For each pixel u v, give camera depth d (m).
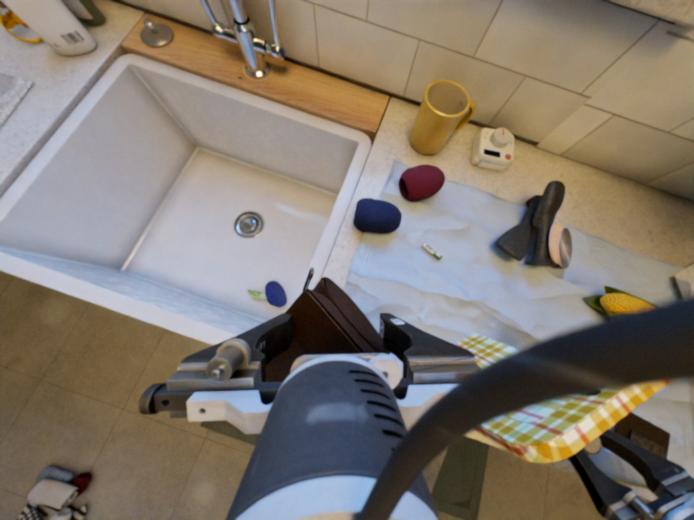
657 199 0.475
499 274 0.408
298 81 0.478
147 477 1.030
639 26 0.290
